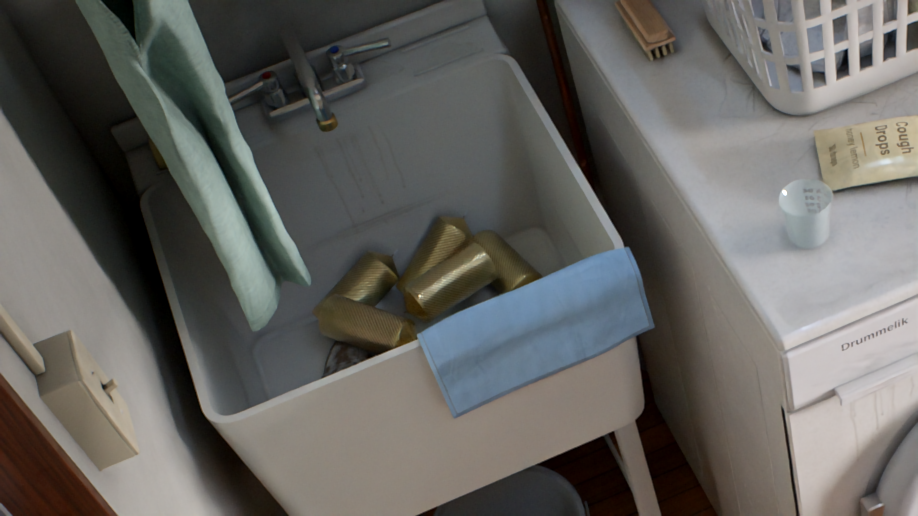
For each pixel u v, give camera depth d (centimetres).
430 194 230.8
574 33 204.1
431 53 220.6
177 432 186.3
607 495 278.3
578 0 204.7
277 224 188.2
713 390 216.9
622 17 200.3
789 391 172.7
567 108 239.9
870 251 171.3
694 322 208.4
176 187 212.6
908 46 190.0
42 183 171.2
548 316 189.8
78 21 200.4
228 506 199.1
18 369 127.4
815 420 179.5
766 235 174.8
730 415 212.9
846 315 166.7
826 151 179.3
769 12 169.2
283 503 202.9
